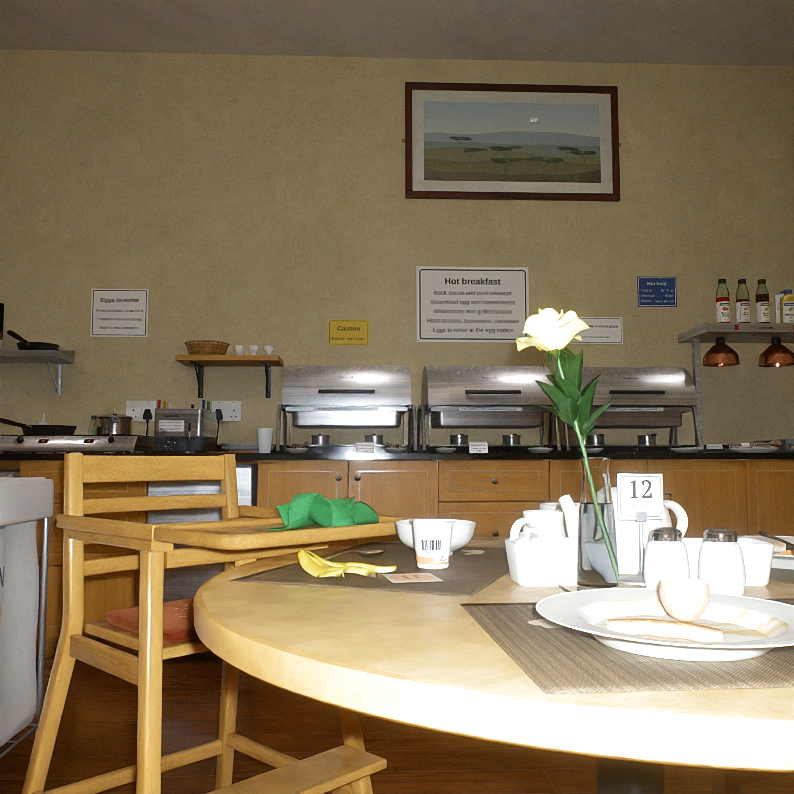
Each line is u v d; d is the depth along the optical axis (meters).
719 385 4.269
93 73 4.251
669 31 4.073
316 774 1.353
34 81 4.232
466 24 4.005
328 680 0.562
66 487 1.524
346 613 0.742
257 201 4.235
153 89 4.259
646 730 0.458
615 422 3.689
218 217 4.218
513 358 4.228
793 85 4.432
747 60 4.370
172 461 1.709
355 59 4.326
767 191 4.373
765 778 1.427
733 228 4.346
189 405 4.128
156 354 4.142
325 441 3.737
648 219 4.328
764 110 4.412
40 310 4.133
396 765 2.200
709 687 0.503
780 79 4.431
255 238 4.217
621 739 0.462
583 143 4.336
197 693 2.885
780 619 0.628
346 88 4.310
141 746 1.213
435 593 0.846
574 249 4.294
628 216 4.324
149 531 1.245
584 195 4.293
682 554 0.846
